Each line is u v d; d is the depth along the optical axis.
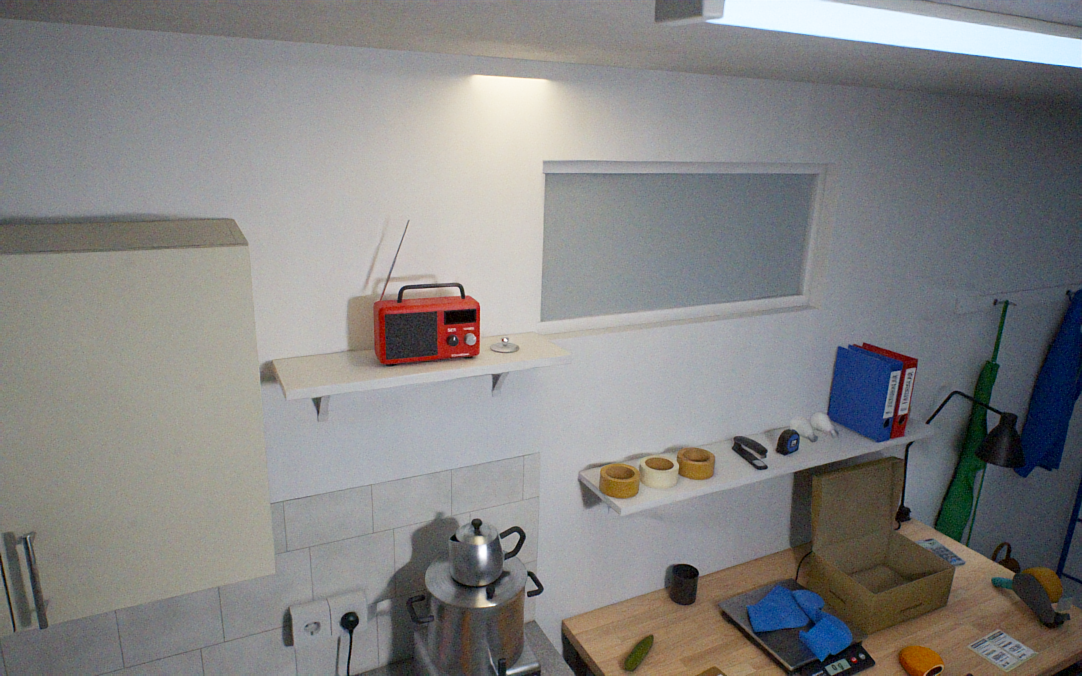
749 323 2.148
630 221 1.946
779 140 2.017
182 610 1.580
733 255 2.144
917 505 2.829
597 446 2.005
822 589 2.226
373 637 1.826
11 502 1.103
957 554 2.509
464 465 1.823
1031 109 2.502
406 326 1.499
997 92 2.123
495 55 1.538
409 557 1.812
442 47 1.403
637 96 1.773
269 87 1.396
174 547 1.235
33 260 1.035
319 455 1.640
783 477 2.407
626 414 2.022
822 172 2.192
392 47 1.441
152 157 1.337
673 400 2.090
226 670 1.665
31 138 1.247
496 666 1.622
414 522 1.792
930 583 2.153
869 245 2.302
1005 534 3.224
